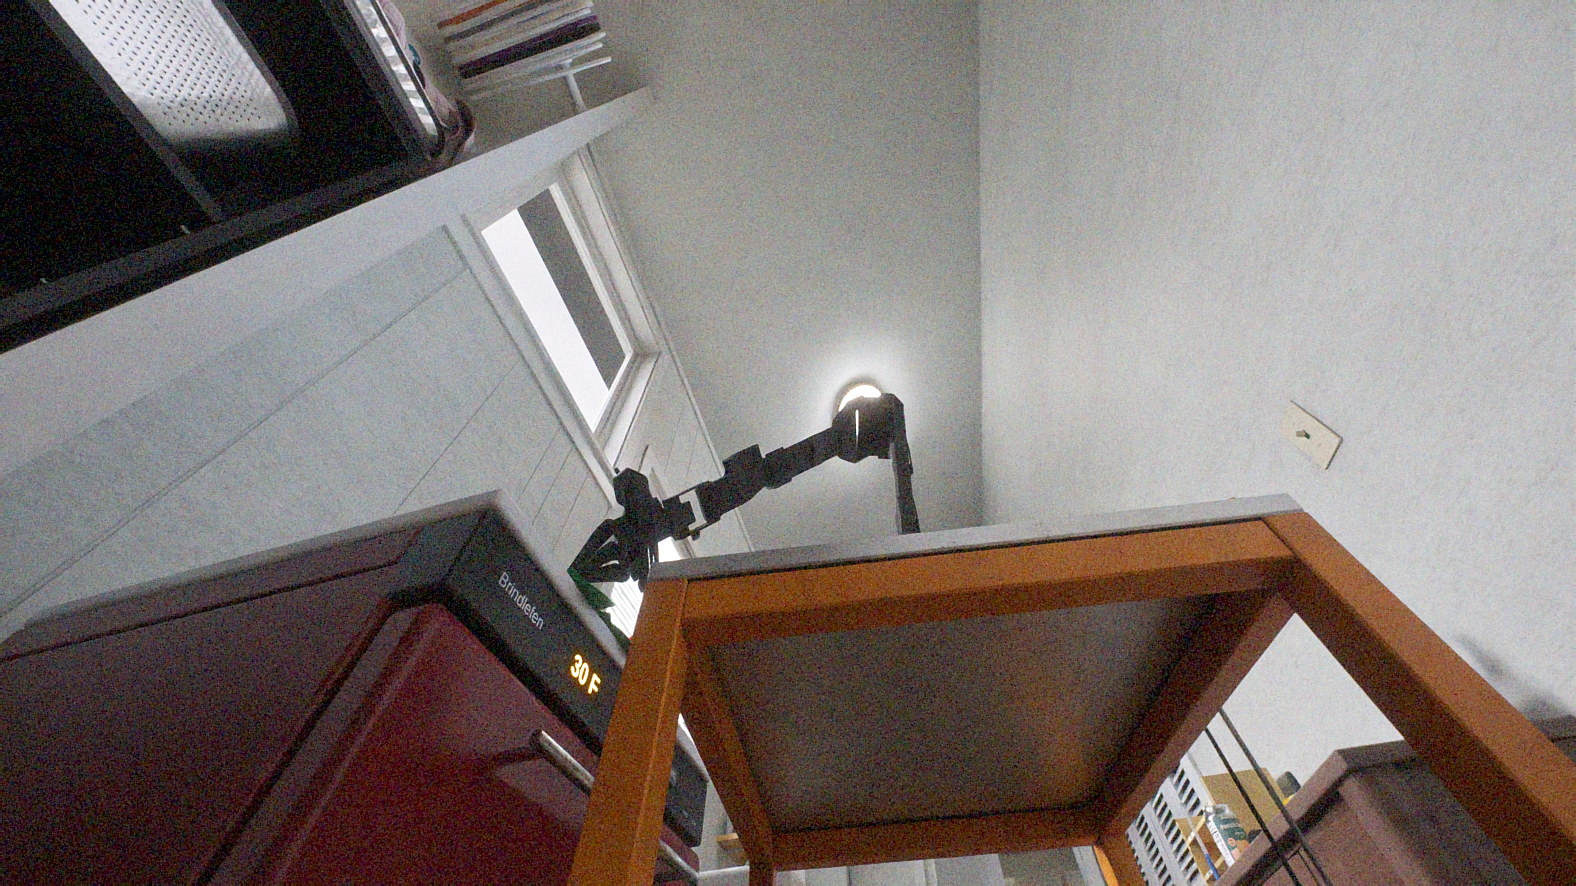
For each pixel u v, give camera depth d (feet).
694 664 1.109
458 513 1.394
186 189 1.610
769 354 8.996
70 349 1.279
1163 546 1.014
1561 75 1.814
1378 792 2.060
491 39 3.881
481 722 1.209
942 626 1.223
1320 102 2.678
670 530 2.166
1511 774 0.680
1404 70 2.282
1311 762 3.535
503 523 1.416
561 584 1.595
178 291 1.509
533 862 1.291
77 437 1.886
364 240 2.142
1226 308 3.582
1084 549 1.030
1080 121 5.068
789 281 8.432
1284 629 3.568
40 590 1.739
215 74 1.773
